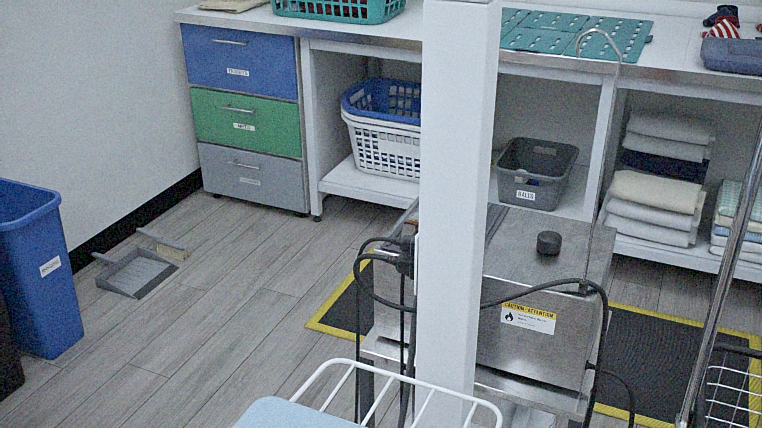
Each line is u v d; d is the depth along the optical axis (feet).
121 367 7.741
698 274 9.230
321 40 9.081
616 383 7.432
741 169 9.888
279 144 10.025
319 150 10.460
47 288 7.491
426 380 4.015
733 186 8.674
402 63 11.310
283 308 8.653
